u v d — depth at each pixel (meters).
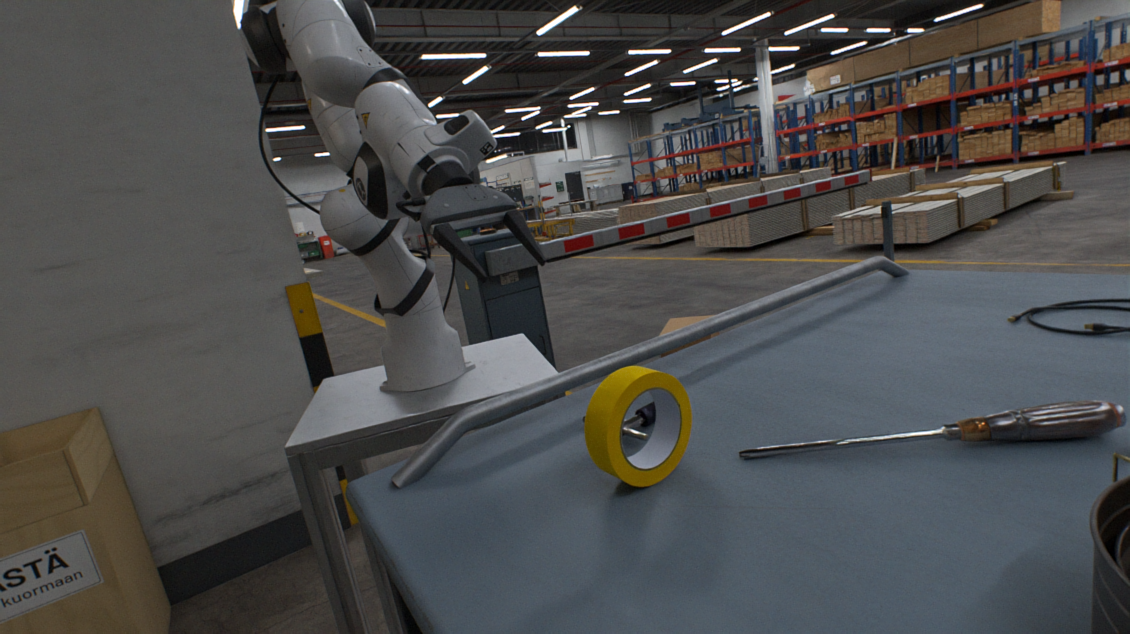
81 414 1.785
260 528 2.103
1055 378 0.621
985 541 0.399
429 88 19.058
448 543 0.508
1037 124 14.115
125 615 1.526
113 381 1.833
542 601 0.416
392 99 0.724
